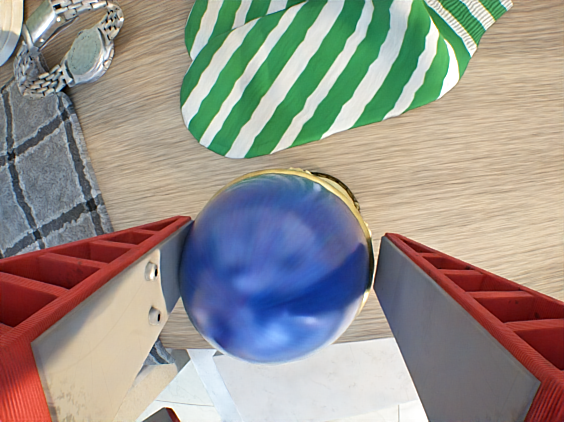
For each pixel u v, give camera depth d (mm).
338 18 183
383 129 191
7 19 217
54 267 52
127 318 54
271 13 192
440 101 183
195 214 216
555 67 165
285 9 190
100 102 223
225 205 81
